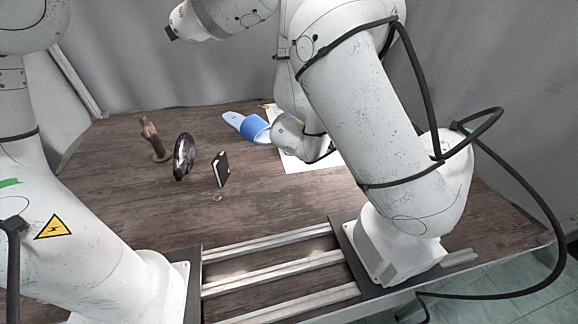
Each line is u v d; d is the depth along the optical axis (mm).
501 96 567
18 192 198
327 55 181
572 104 453
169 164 660
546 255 1373
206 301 404
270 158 691
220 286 407
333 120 208
